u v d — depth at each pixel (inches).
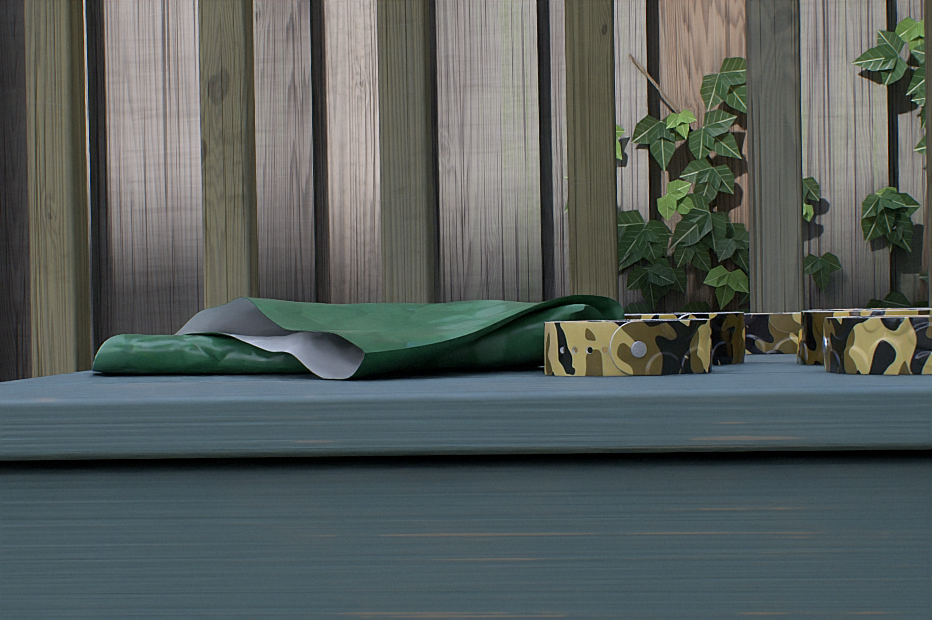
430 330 25.12
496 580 20.99
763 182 41.90
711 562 20.79
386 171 42.62
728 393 20.11
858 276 54.96
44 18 43.27
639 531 20.85
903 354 22.49
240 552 21.24
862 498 20.65
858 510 20.65
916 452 39.33
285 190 56.42
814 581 20.69
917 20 55.09
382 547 21.10
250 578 21.23
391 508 21.09
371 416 20.39
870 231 54.54
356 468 21.18
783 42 41.85
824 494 20.68
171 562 21.30
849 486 20.66
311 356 25.00
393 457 26.32
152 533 21.32
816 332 26.30
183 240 56.66
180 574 21.29
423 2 42.61
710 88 54.78
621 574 20.87
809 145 55.31
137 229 57.05
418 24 42.54
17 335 57.54
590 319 26.09
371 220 56.35
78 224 43.57
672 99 55.75
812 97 55.27
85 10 56.70
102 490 21.37
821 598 20.69
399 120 42.59
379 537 21.10
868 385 20.05
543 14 56.14
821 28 55.19
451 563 21.03
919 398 19.89
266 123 56.58
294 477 21.18
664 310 55.86
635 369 23.70
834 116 55.11
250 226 43.04
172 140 56.73
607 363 23.75
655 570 20.84
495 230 55.99
